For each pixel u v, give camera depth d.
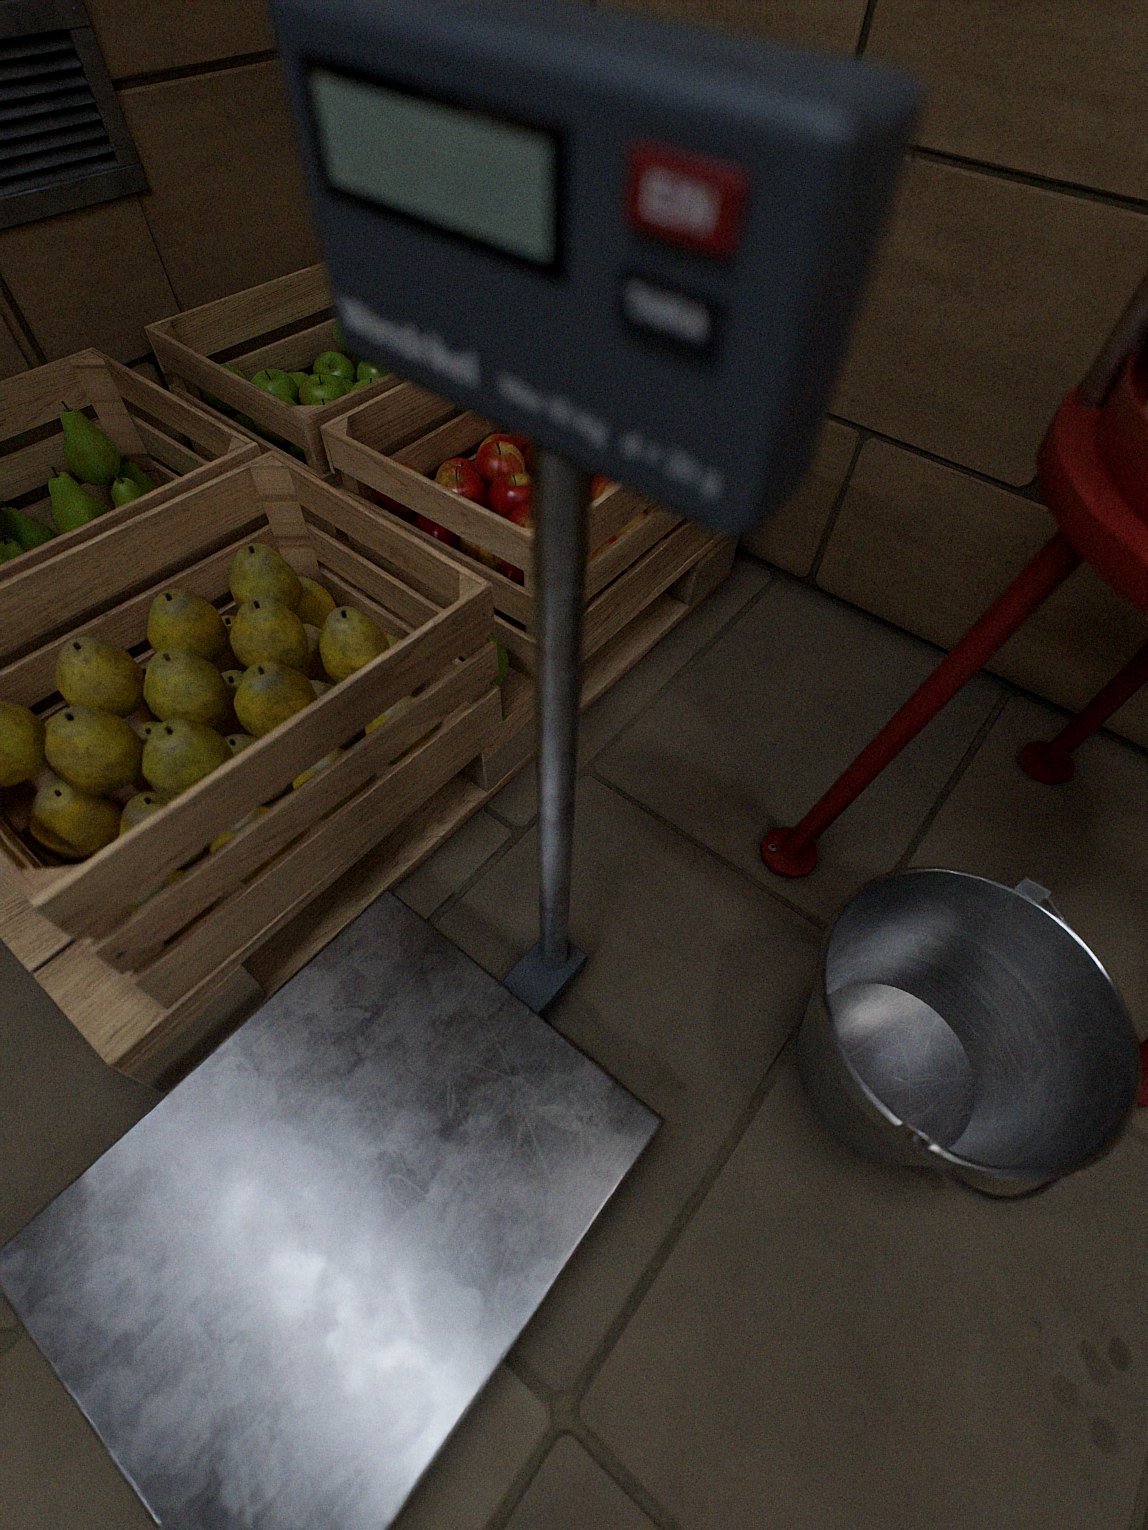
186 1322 0.657
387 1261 0.688
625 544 0.993
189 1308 0.662
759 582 1.397
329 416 0.999
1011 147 0.840
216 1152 0.736
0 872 0.861
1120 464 0.531
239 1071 0.781
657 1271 0.759
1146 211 0.809
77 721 0.718
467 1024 0.818
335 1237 0.697
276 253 1.247
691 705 1.210
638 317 0.252
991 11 0.784
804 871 1.021
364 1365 0.643
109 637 0.883
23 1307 0.659
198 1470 0.601
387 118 0.267
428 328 0.321
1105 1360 0.727
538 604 0.432
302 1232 0.699
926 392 1.056
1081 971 0.735
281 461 0.912
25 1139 0.809
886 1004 0.915
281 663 0.845
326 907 0.956
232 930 0.766
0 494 1.064
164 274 1.135
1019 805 1.115
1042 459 0.593
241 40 1.056
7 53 0.882
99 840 0.815
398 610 0.956
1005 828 1.090
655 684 1.235
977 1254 0.775
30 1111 0.825
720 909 0.997
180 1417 0.620
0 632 0.786
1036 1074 0.777
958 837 1.078
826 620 1.340
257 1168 0.729
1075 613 1.115
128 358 1.156
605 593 1.034
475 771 1.043
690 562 1.212
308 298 1.268
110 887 0.606
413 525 1.047
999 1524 0.656
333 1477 0.601
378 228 0.304
